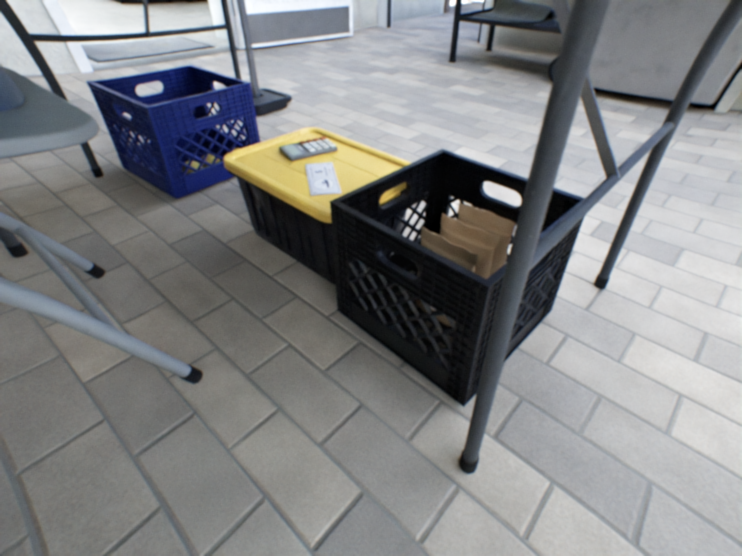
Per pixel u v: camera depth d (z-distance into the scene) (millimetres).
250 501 615
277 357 820
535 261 442
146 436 693
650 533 600
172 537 583
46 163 1480
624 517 611
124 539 586
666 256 1097
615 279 1021
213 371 793
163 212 1242
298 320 898
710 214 1263
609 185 574
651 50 1954
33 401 750
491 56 2903
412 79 2433
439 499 619
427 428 706
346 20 3286
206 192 1341
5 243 1041
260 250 1098
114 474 648
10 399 756
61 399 750
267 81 2358
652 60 1966
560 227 487
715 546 601
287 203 908
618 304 952
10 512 627
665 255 1100
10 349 840
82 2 4147
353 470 650
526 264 411
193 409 731
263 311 919
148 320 896
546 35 2920
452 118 1920
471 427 589
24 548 595
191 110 1221
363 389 764
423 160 891
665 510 623
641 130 1806
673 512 622
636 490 639
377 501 616
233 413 725
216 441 685
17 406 745
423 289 674
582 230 1190
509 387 772
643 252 1110
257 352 829
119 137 1354
